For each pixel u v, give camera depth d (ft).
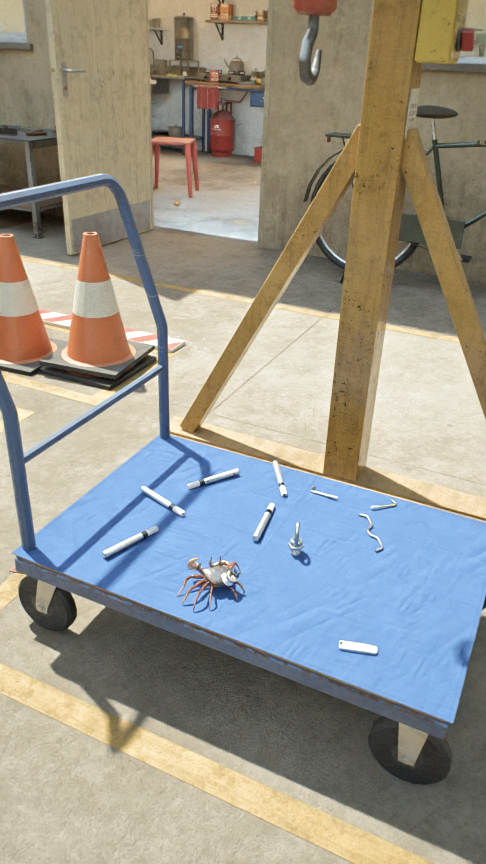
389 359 10.011
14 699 4.597
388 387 9.164
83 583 4.520
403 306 12.161
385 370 9.655
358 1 12.528
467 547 4.932
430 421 8.354
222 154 27.959
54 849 3.757
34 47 15.706
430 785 4.174
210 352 9.980
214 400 6.914
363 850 3.814
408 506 5.353
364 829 3.921
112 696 4.653
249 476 5.641
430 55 4.689
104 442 7.611
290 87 13.674
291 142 14.124
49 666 4.856
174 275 13.268
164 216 17.829
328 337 10.691
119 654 4.976
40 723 4.447
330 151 13.866
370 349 5.806
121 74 14.050
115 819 3.916
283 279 5.966
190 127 27.322
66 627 5.033
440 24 4.588
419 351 10.329
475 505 6.175
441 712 3.679
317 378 9.328
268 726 4.494
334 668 3.914
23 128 15.540
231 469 5.724
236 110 28.173
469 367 5.591
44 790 4.051
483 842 3.883
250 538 4.925
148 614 4.338
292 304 12.020
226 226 17.101
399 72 4.828
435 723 3.687
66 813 3.935
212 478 5.510
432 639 4.138
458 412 8.596
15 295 9.014
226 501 5.317
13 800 3.990
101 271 8.631
